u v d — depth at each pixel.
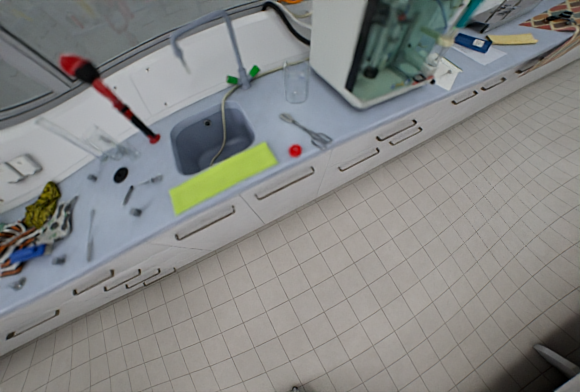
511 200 1.255
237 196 0.649
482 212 1.250
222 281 1.251
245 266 1.280
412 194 1.374
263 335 1.095
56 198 0.585
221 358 1.051
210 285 1.246
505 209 1.233
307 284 1.199
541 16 0.831
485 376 0.846
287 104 0.649
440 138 1.562
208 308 1.185
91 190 0.589
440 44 0.465
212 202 0.528
